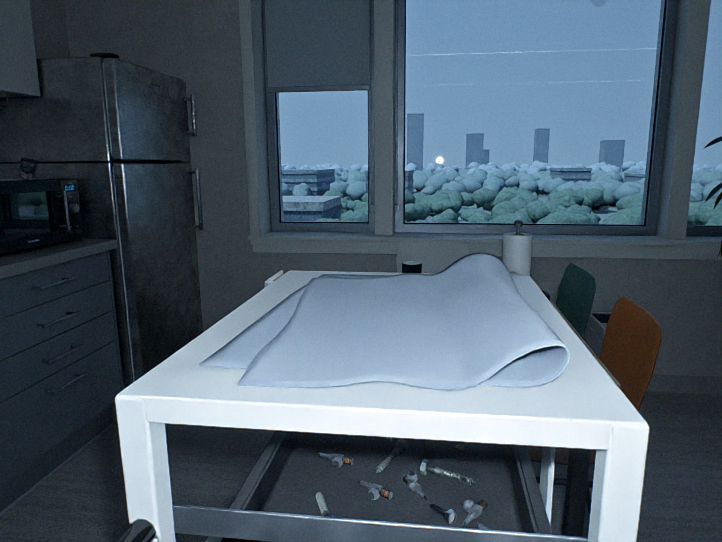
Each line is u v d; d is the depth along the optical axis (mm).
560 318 564
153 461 392
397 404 365
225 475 2110
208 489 2019
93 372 2271
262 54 2922
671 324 2779
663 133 2758
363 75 2841
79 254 2108
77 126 2286
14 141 2337
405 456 714
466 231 2990
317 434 773
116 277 2404
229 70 2816
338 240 2892
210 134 2898
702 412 2613
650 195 2826
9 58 2094
